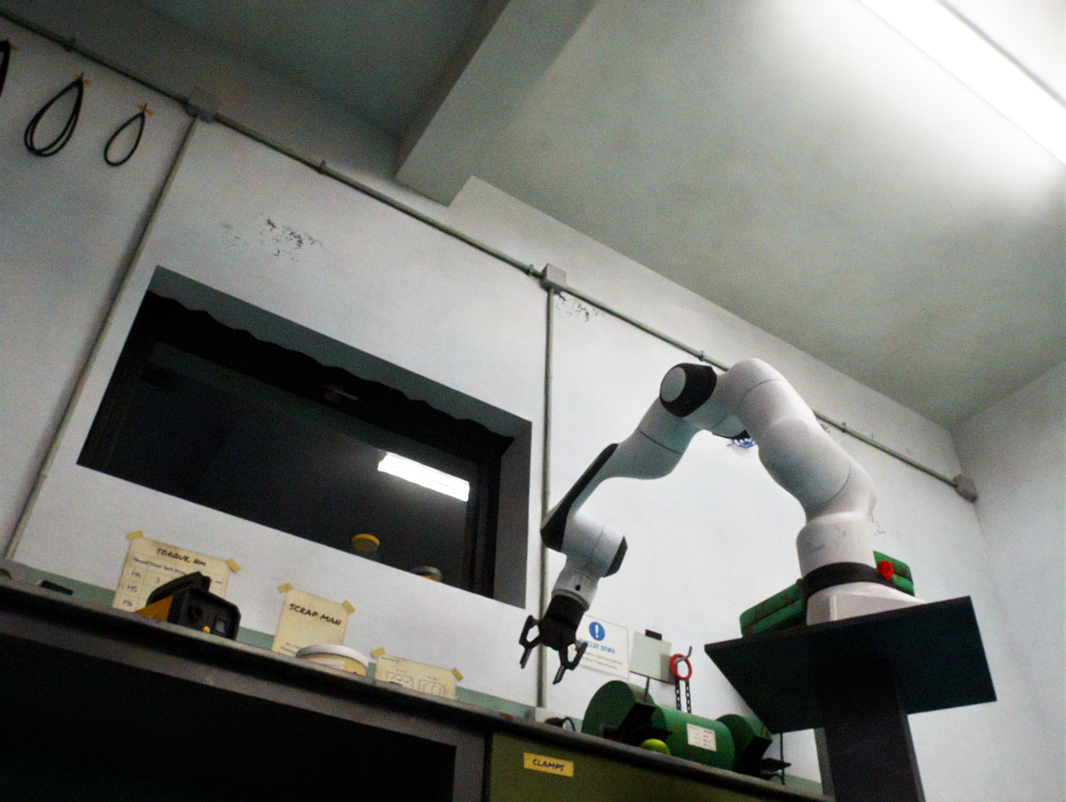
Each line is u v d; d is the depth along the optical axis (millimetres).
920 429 4069
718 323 3583
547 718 2153
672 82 2895
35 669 1255
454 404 2664
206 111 2582
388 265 2725
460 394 2628
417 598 2184
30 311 2014
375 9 2733
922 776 2857
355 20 2761
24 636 1082
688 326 3453
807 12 2700
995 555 3794
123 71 2523
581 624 2417
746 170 3147
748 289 3577
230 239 2441
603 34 2776
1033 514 3710
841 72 2847
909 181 3158
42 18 2479
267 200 2591
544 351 2914
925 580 3451
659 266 3499
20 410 1887
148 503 1938
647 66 2855
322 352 2506
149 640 1160
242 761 1528
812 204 3249
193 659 1178
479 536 2612
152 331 2368
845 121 2983
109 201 2287
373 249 2726
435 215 2969
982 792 2982
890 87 2881
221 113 2671
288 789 1641
